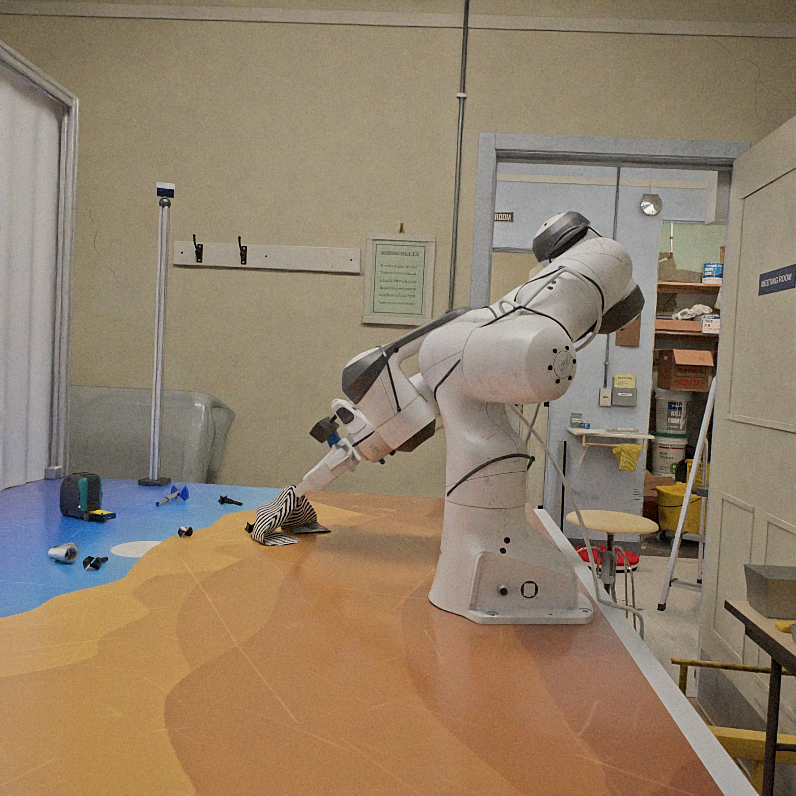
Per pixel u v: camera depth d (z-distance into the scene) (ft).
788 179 7.314
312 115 9.126
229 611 3.051
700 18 8.866
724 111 8.896
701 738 2.199
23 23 9.248
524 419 3.549
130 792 1.772
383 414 3.903
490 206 9.027
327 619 3.016
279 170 9.172
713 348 22.035
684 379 20.200
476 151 9.051
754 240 8.088
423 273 9.079
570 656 2.755
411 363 9.190
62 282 5.909
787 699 6.745
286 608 3.123
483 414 3.328
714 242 21.912
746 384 8.094
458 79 9.027
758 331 7.847
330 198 9.156
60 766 1.866
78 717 2.117
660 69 8.911
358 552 4.093
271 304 9.242
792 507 6.851
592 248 3.544
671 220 16.217
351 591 3.396
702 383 20.206
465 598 3.133
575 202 16.229
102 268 9.324
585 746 2.098
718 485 8.777
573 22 8.899
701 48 8.880
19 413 5.495
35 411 5.723
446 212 9.097
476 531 3.169
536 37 8.964
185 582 3.405
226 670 2.481
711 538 8.915
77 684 2.323
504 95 9.009
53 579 3.352
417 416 3.913
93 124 9.257
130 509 4.894
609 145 8.933
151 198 9.260
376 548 4.200
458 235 9.101
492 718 2.238
